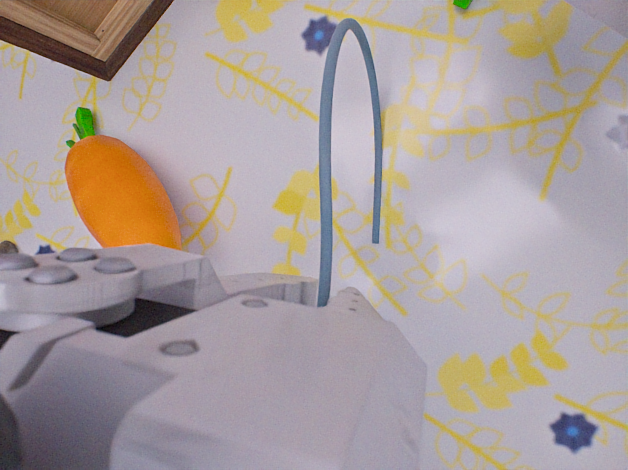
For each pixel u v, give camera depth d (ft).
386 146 0.645
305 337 0.180
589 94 0.561
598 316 0.575
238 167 0.722
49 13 0.624
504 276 0.607
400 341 0.201
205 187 0.744
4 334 0.183
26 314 0.182
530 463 0.613
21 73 0.853
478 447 0.634
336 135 0.667
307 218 0.691
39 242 0.869
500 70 0.591
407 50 0.626
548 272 0.590
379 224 0.648
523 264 0.598
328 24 0.659
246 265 0.730
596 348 0.578
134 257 0.249
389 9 0.630
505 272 0.606
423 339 0.648
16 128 0.867
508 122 0.592
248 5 0.697
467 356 0.630
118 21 0.699
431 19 0.613
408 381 0.175
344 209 0.671
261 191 0.712
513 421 0.616
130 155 0.683
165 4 0.731
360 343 0.180
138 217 0.596
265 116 0.701
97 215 0.606
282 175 0.699
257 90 0.702
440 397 0.646
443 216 0.627
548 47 0.571
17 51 0.853
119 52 0.749
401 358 0.187
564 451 0.599
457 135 0.613
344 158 0.666
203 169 0.743
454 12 0.604
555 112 0.574
